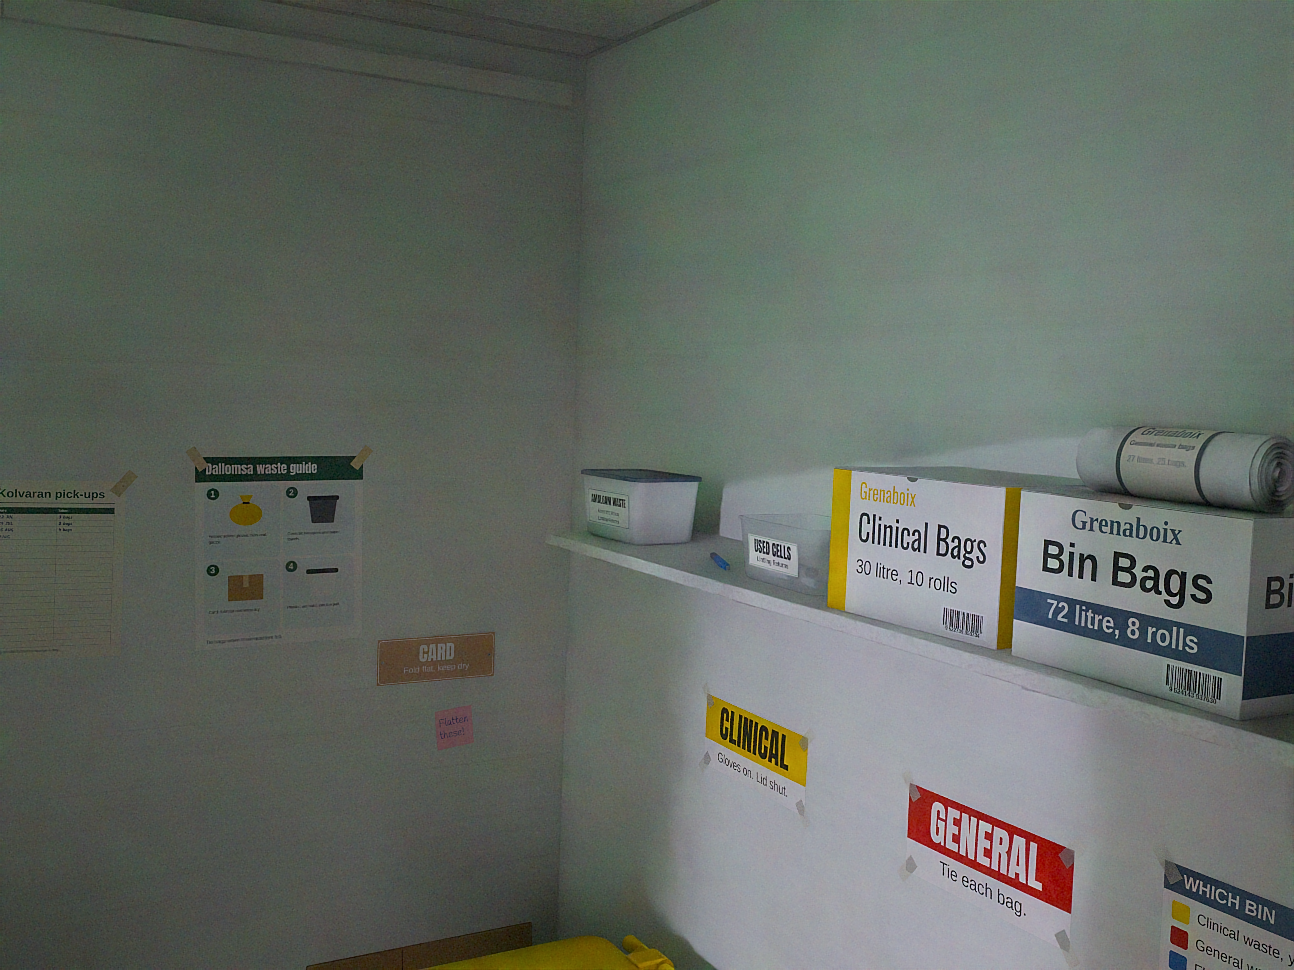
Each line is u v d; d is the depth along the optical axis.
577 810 2.539
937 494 1.288
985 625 1.236
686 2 2.108
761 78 1.978
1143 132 1.360
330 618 2.325
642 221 2.305
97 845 2.154
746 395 2.016
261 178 2.202
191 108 2.136
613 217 2.402
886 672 1.725
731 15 2.051
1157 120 1.344
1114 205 1.393
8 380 2.029
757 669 1.991
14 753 2.077
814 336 1.862
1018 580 1.196
